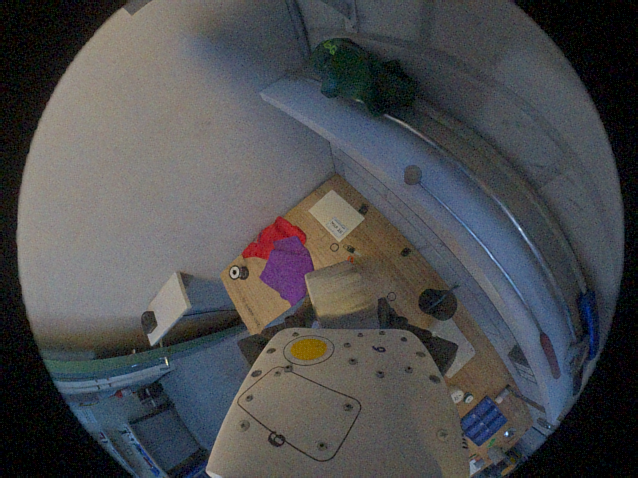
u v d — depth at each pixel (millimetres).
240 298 613
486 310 334
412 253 527
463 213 124
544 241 93
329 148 550
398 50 133
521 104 70
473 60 79
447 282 470
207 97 216
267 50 205
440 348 84
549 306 75
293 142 437
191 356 1526
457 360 369
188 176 308
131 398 1022
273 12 144
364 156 159
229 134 304
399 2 72
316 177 640
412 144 152
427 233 410
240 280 633
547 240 91
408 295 495
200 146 280
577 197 54
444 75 119
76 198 127
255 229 642
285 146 431
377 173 161
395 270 525
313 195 662
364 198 614
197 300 731
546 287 82
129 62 78
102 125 110
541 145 75
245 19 135
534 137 78
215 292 803
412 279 505
